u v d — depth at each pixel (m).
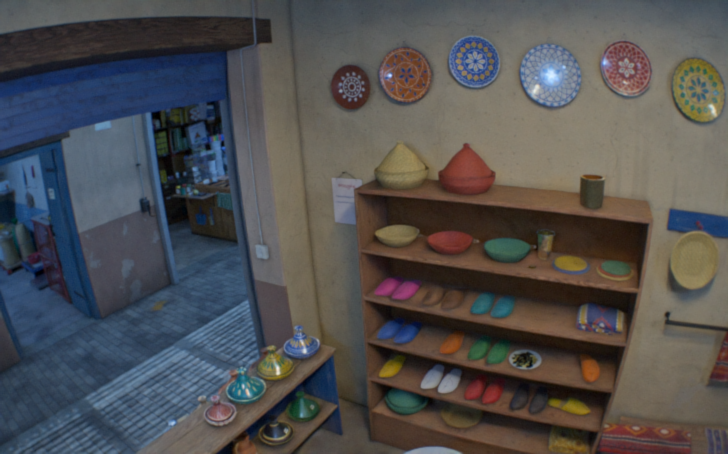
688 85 1.473
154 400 3.306
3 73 1.186
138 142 4.917
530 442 2.268
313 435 2.935
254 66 2.394
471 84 2.059
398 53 2.210
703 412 1.794
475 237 2.335
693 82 1.453
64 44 1.375
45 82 1.574
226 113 2.688
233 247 6.775
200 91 2.441
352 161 2.609
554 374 2.035
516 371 2.115
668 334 1.860
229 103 2.683
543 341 2.286
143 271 5.202
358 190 2.276
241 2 2.159
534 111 1.965
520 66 1.927
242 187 2.734
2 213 7.555
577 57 1.758
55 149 4.005
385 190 2.211
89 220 4.465
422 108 2.275
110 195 4.678
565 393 2.252
